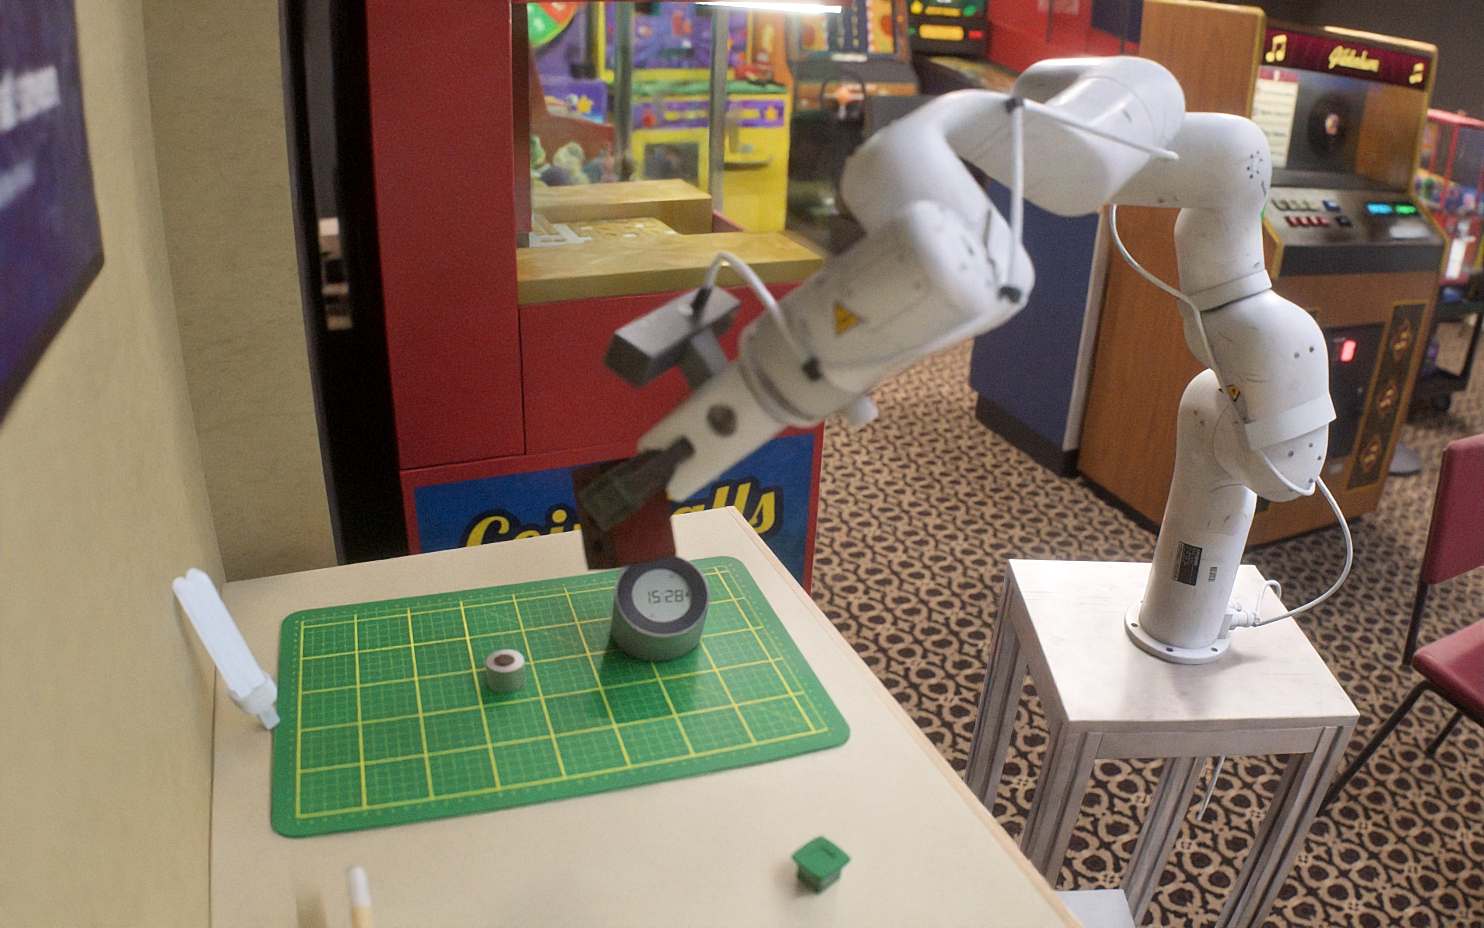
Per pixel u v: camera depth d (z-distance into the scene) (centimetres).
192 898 58.3
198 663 78.1
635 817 73.3
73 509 48.1
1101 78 72.6
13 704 34.7
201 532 90.7
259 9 81.8
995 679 130.6
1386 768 201.7
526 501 167.1
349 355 413.3
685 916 65.1
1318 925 164.3
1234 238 87.5
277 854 67.4
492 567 103.4
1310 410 87.7
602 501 70.5
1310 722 99.0
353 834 69.9
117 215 66.0
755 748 80.1
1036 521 303.3
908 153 61.4
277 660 87.7
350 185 245.4
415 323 148.4
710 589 100.6
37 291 41.4
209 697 80.4
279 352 95.4
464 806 73.0
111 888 42.1
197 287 89.9
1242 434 90.6
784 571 104.4
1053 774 102.7
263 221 89.8
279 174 88.6
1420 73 255.7
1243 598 119.4
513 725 81.5
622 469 68.6
